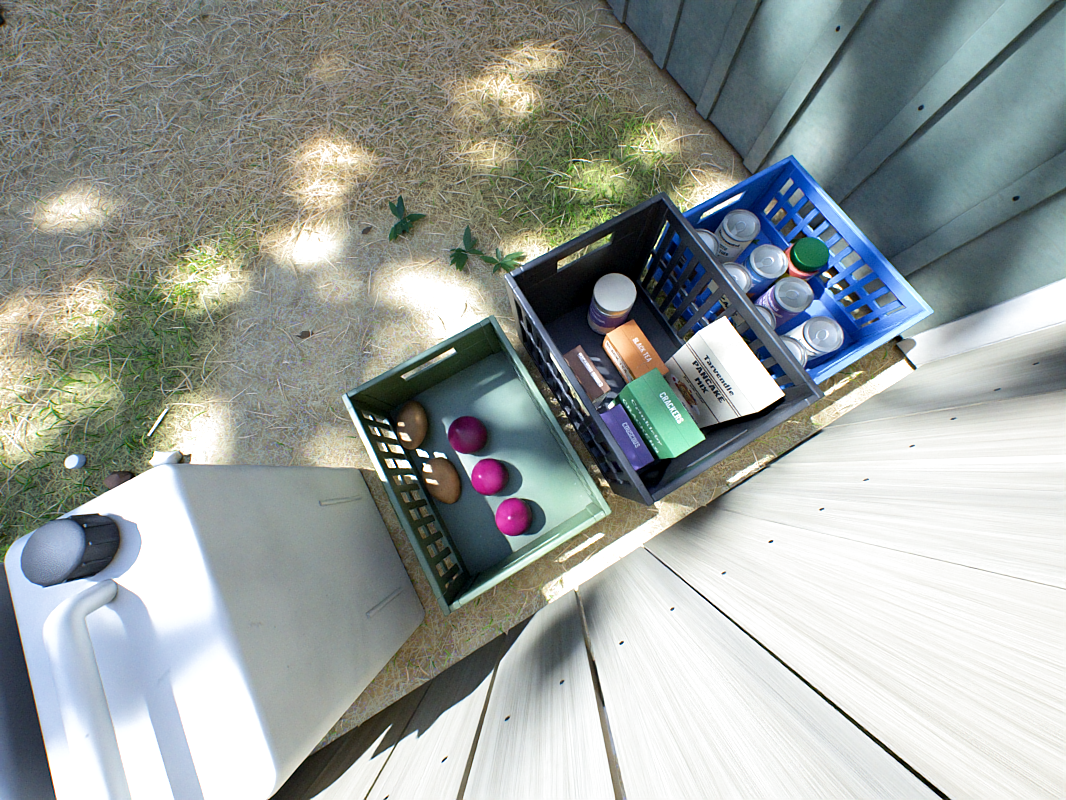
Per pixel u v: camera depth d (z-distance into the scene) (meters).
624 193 0.891
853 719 0.206
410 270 0.851
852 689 0.217
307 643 0.409
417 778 0.378
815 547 0.369
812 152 0.751
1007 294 0.599
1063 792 0.137
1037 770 0.146
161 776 0.311
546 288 0.643
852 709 0.206
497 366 0.777
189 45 1.024
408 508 0.598
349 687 0.430
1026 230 0.544
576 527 0.556
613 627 0.449
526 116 0.945
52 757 0.315
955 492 0.331
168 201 0.903
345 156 0.922
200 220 0.889
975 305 0.643
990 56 0.484
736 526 0.520
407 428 0.693
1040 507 0.265
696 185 0.893
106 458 0.760
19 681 0.347
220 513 0.396
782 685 0.246
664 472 0.591
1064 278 0.536
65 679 0.290
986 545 0.260
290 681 0.368
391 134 0.943
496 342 0.729
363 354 0.803
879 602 0.264
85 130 0.960
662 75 0.988
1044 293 0.549
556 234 0.870
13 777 0.318
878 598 0.267
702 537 0.551
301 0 1.056
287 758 0.327
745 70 0.785
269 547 0.431
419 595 0.694
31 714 0.343
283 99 0.972
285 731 0.338
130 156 0.936
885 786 0.168
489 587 0.538
